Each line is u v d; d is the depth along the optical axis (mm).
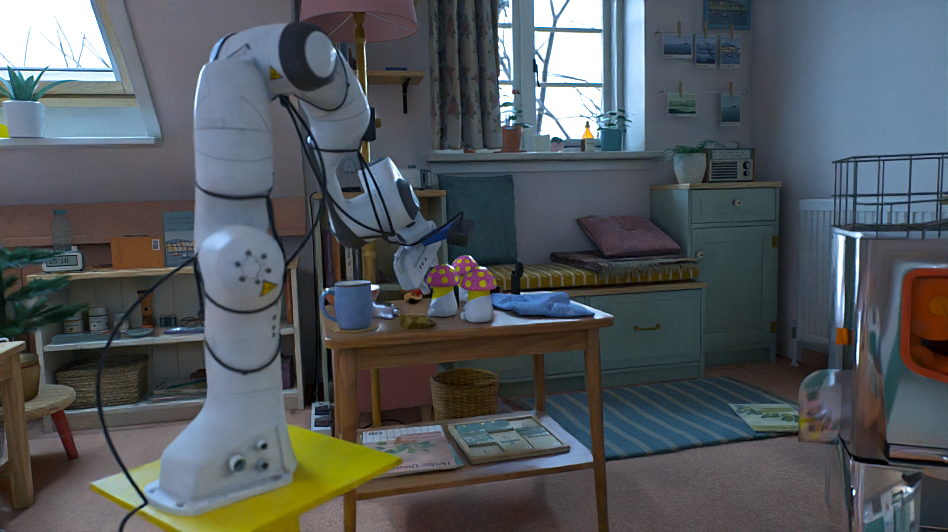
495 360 2535
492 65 2768
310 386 2816
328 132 1155
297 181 2647
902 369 1203
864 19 2540
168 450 946
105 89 2386
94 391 2362
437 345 1384
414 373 2119
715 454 1957
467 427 1707
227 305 914
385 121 2828
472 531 1546
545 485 1781
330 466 1033
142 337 2395
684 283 2694
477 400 1916
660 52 3089
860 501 1252
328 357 2856
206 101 927
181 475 908
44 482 1898
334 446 1117
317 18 1904
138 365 2410
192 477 902
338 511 1666
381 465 1031
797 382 2665
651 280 2670
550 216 3040
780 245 3069
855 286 1233
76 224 2535
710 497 1682
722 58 3124
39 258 1920
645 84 3087
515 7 3163
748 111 3224
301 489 952
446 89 2798
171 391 2455
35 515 1693
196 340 2399
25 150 2298
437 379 2048
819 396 1373
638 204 3136
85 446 2178
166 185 2541
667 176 3157
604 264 2586
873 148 2530
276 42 968
